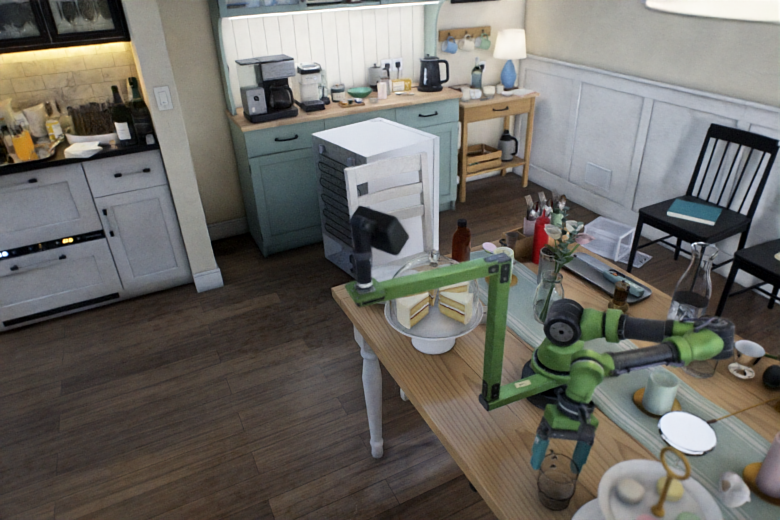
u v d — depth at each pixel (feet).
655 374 4.241
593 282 5.880
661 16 10.366
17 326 9.729
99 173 9.018
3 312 9.266
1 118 8.919
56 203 8.933
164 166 9.519
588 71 12.286
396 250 3.073
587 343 5.053
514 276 6.069
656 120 11.053
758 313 9.428
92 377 8.498
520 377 4.686
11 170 8.341
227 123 11.566
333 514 6.289
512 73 13.486
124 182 9.263
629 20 11.030
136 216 9.627
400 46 12.498
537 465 3.471
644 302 5.608
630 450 3.965
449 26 12.947
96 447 7.256
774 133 9.035
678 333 3.685
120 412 7.816
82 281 9.684
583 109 12.769
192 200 9.784
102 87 10.179
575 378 3.344
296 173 11.171
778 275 7.772
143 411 7.823
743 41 9.116
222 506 6.420
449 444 4.092
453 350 5.033
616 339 3.917
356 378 8.312
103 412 7.825
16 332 9.605
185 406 7.890
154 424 7.596
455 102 12.148
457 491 6.510
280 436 7.346
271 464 6.941
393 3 10.950
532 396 4.361
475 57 13.182
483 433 4.155
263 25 10.950
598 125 12.480
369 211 3.080
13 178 8.468
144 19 8.216
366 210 3.093
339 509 6.345
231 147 11.830
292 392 8.085
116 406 7.925
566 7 12.447
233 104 10.825
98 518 6.313
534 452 3.495
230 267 11.417
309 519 6.241
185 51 10.587
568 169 13.689
